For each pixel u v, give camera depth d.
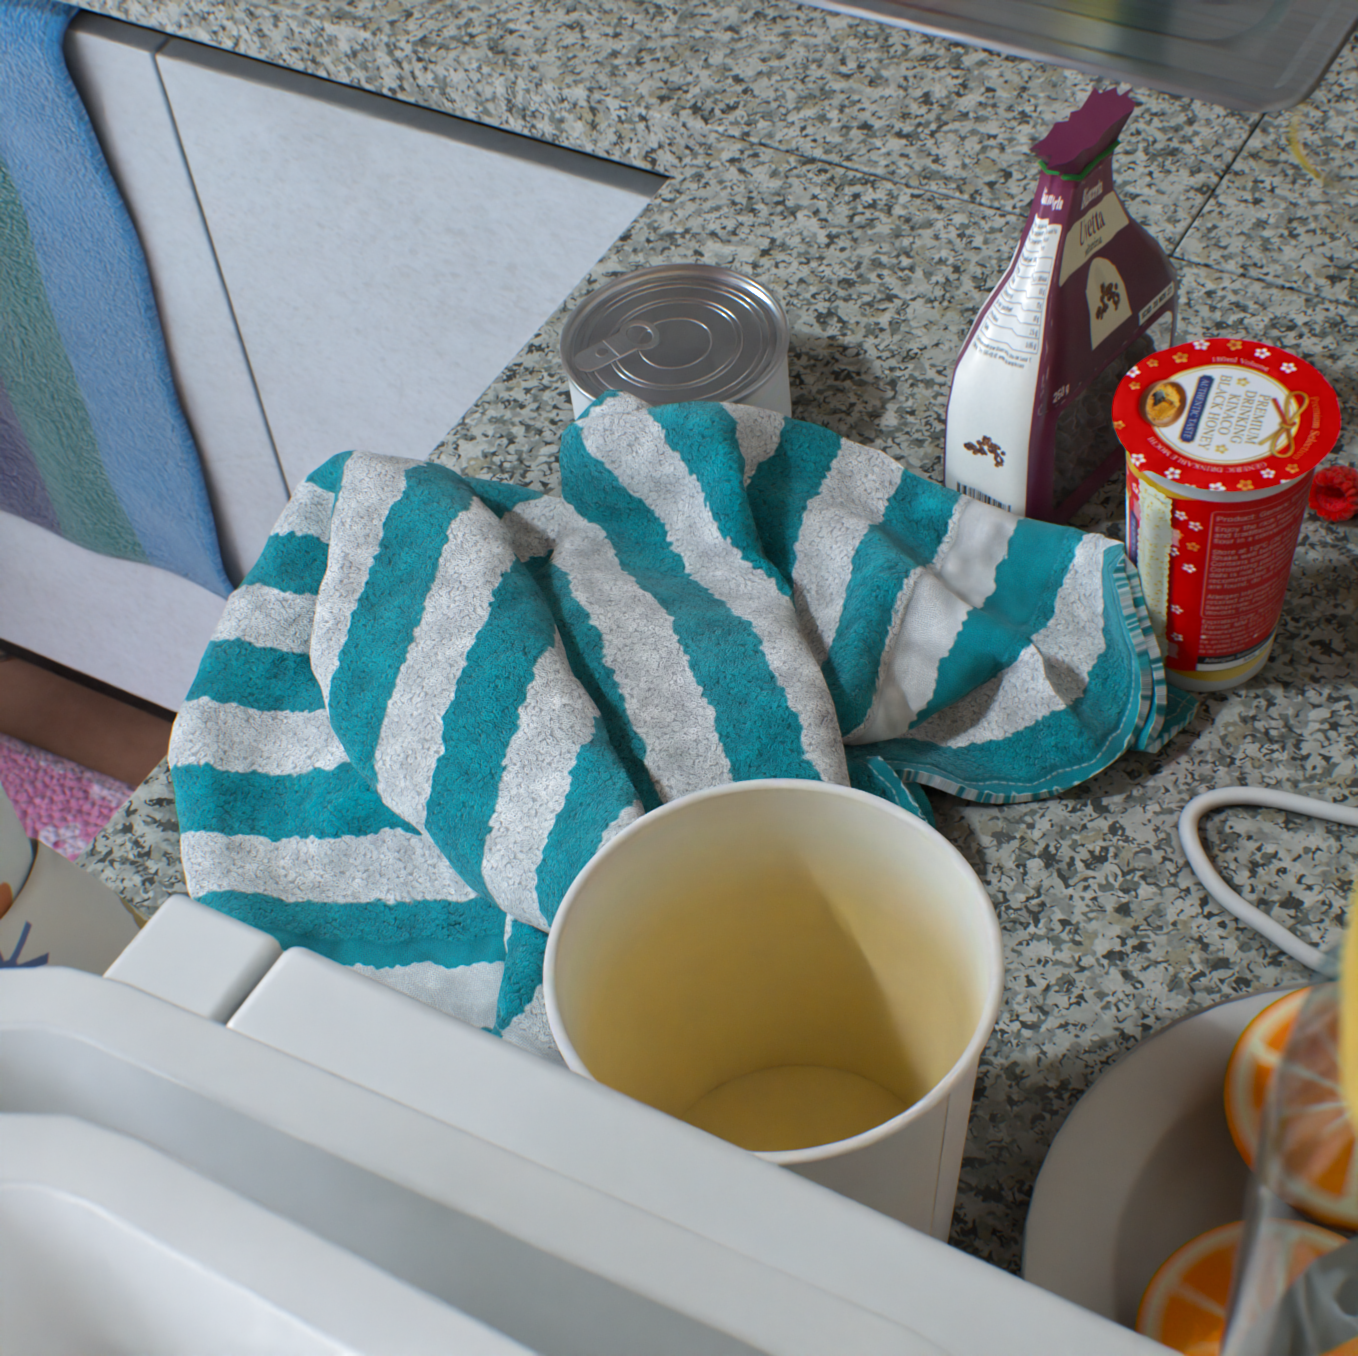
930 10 1.092
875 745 0.800
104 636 1.790
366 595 0.803
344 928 0.778
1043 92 1.050
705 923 0.676
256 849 0.795
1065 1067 0.731
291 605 0.839
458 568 0.798
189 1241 0.325
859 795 0.636
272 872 0.791
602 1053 0.657
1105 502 0.885
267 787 0.805
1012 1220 0.700
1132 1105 0.701
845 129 1.045
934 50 1.077
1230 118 1.025
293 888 0.788
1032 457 0.833
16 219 1.428
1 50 1.296
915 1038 0.691
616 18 1.116
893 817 0.633
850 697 0.783
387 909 0.780
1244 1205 0.687
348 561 0.810
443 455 0.934
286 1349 0.321
